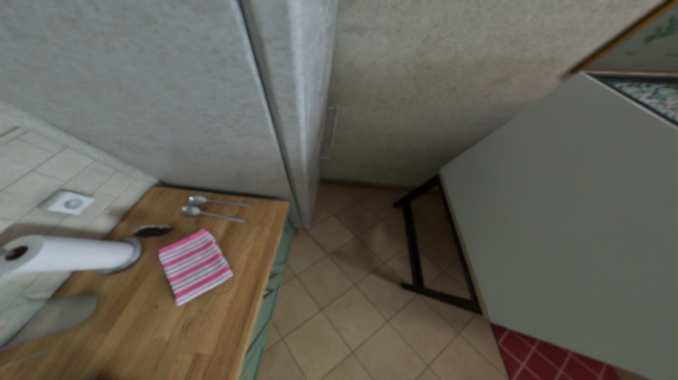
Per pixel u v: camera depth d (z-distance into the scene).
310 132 0.423
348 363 1.017
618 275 0.371
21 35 0.232
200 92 0.281
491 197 0.680
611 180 0.402
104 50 0.236
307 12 0.206
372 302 1.190
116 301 0.508
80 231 0.556
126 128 0.408
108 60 0.250
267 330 0.953
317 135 0.624
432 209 1.605
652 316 0.327
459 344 1.059
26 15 0.208
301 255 1.380
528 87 0.712
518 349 1.038
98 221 0.597
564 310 0.438
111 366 0.428
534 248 0.520
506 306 0.564
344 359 1.027
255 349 0.745
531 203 0.547
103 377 0.417
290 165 0.471
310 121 0.390
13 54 0.261
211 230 0.633
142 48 0.227
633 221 0.365
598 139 0.433
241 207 0.688
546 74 0.661
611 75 0.476
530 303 0.506
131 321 0.480
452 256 1.359
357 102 0.885
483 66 0.664
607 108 0.428
